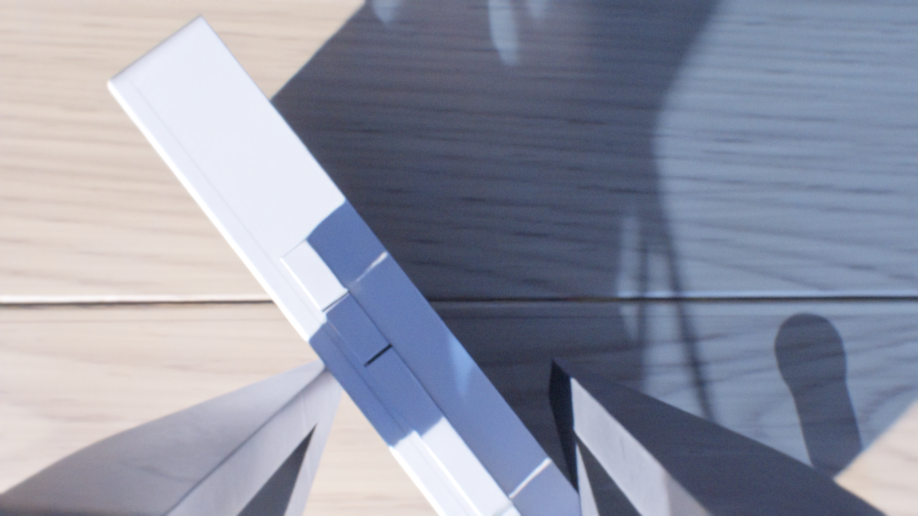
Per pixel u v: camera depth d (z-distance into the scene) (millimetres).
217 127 127
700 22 199
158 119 126
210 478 82
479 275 191
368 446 186
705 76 198
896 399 193
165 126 126
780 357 193
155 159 190
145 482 78
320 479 185
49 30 192
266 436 100
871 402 193
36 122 190
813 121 198
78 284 187
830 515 73
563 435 135
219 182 126
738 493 79
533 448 124
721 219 195
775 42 199
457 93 195
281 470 119
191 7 194
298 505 120
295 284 125
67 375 185
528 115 195
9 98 190
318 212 126
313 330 125
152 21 193
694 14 199
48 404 184
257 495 115
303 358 187
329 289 123
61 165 189
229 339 187
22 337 185
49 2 192
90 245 188
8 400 184
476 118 194
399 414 124
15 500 72
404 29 196
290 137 127
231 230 125
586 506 120
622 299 207
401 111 194
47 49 191
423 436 121
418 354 125
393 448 124
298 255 123
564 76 196
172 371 186
